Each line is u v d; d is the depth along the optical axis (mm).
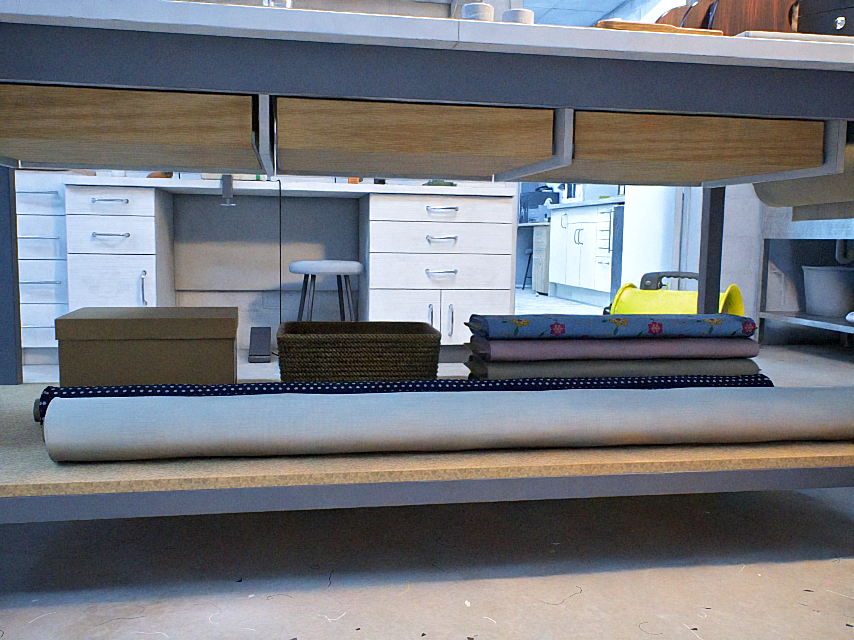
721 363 1867
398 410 1342
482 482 1307
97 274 3285
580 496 1339
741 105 1314
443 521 1610
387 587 1304
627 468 1351
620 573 1374
